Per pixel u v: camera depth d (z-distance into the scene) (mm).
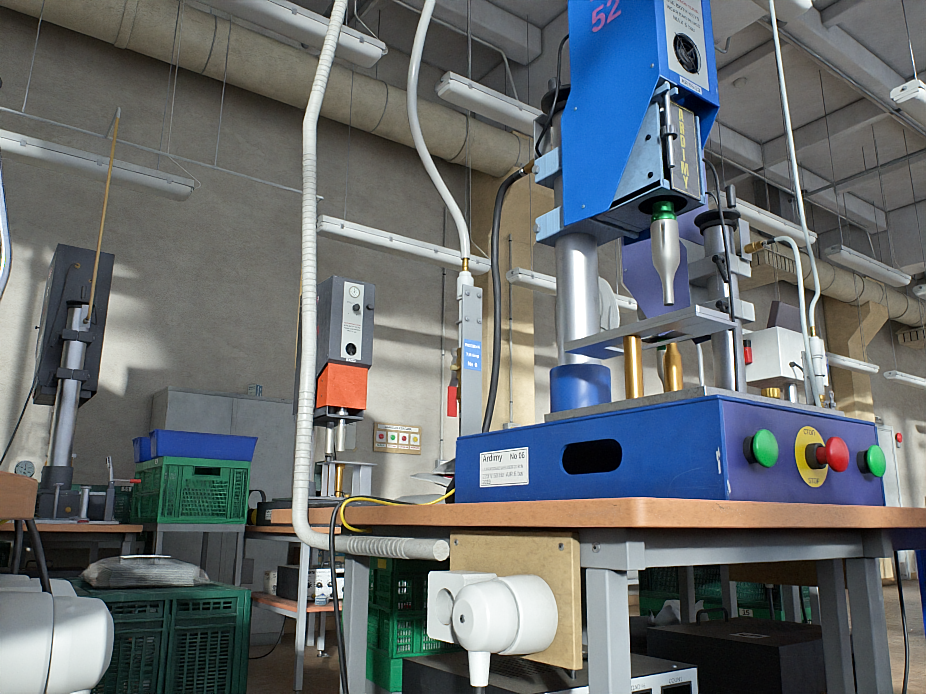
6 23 4424
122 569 1247
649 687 1005
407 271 5858
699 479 743
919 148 7718
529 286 5234
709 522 662
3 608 470
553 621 704
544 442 949
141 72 4874
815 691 1277
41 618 478
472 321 1199
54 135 4474
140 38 4327
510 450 1004
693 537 762
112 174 3607
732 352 1630
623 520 624
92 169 3554
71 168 3527
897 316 9860
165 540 4031
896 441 10303
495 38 5694
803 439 818
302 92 4899
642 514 614
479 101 3785
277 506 3469
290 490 4511
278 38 5557
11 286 4182
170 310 4697
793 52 6186
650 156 1029
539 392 6449
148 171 3699
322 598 3191
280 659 3811
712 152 7355
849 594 967
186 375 4679
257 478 4403
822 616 1092
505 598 688
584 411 924
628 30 1075
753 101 6921
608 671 658
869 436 912
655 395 833
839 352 9504
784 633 1396
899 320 10034
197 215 4921
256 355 4982
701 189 1063
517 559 770
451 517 837
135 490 3570
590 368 1110
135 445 3577
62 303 3165
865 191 8739
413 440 5568
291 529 3113
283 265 5228
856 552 951
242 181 5162
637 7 1066
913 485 10393
